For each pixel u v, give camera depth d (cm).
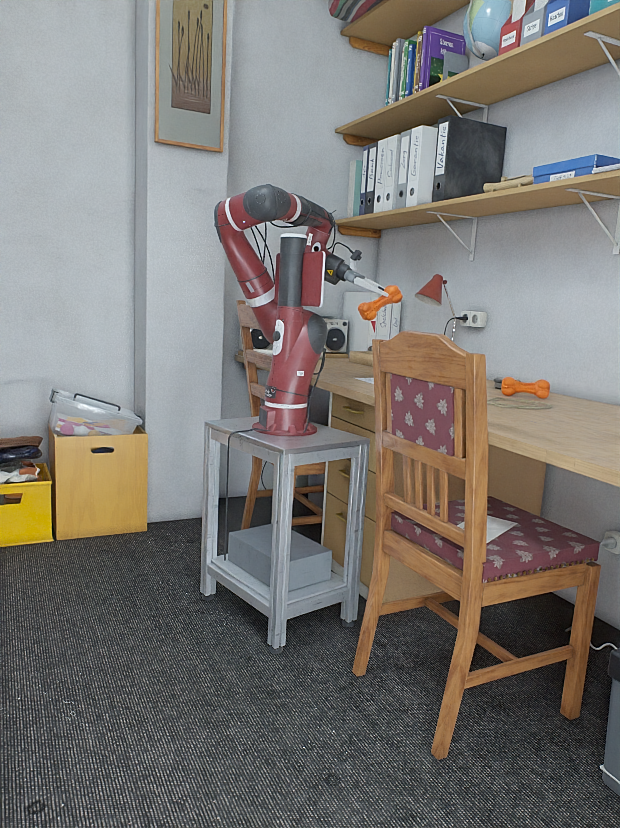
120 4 277.1
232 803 136.6
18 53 264.5
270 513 320.5
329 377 252.8
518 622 222.8
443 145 252.9
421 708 172.3
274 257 328.3
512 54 216.5
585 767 153.4
